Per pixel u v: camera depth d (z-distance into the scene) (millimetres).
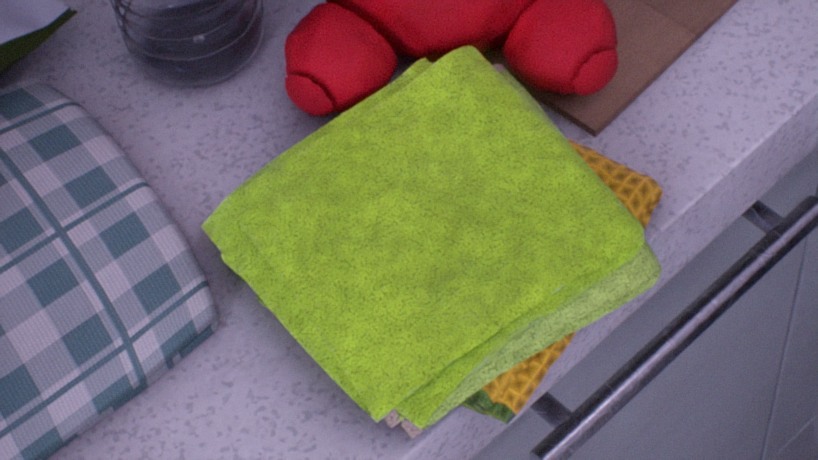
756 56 587
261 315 541
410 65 600
